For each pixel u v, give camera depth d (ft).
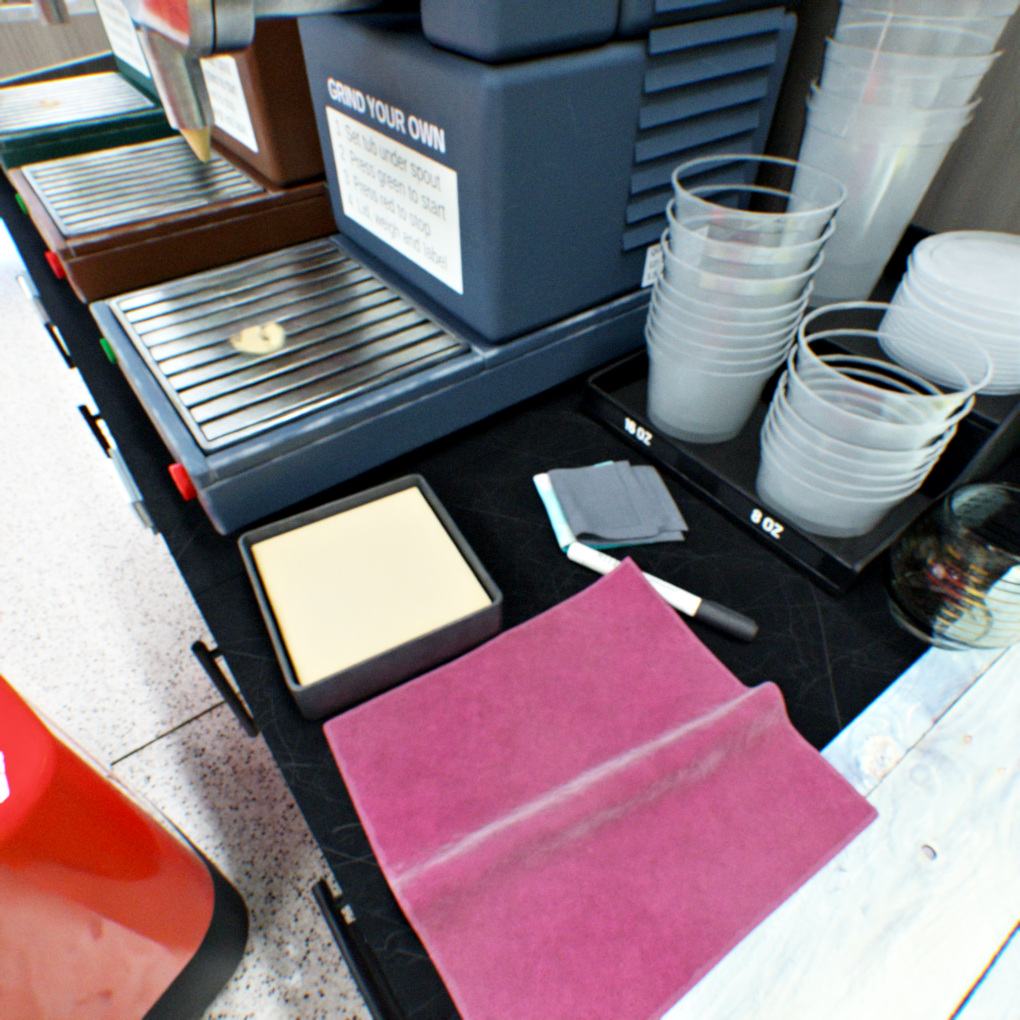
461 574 1.381
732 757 1.185
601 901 1.041
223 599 1.470
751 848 1.091
